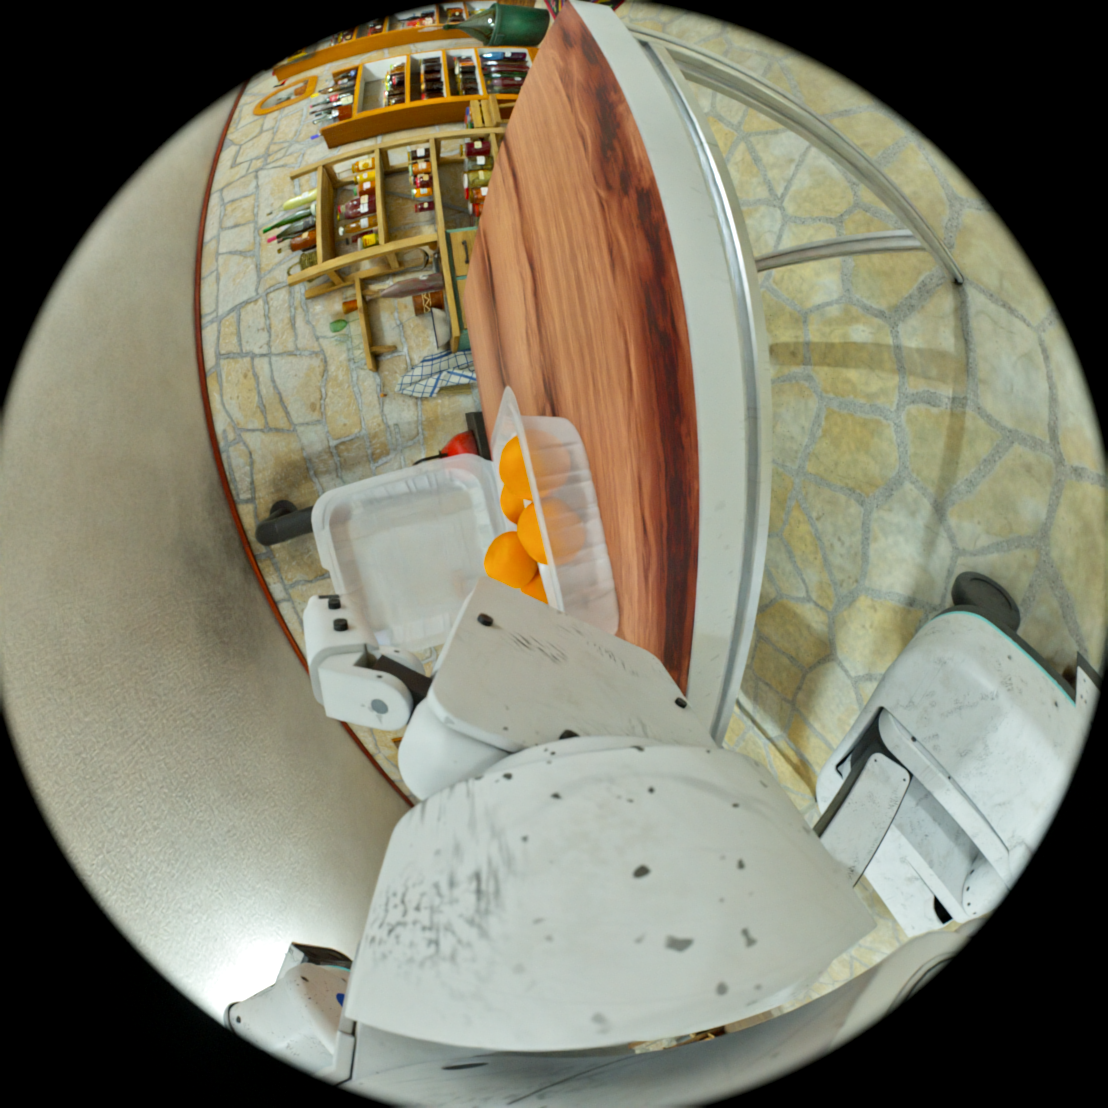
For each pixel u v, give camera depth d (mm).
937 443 394
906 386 423
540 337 284
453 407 1748
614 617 297
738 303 129
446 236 1031
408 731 59
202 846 566
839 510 725
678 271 103
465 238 1052
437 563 2062
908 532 525
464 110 803
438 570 2080
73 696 279
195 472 1203
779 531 974
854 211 289
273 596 1826
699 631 177
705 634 180
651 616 224
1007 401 185
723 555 161
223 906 447
